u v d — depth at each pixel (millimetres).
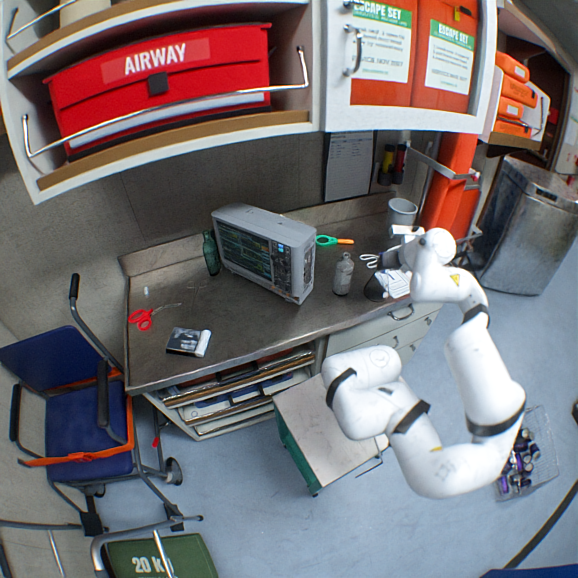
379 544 885
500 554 652
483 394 317
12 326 870
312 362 1048
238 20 507
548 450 1005
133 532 497
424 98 581
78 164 409
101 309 1040
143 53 337
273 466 1197
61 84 300
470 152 857
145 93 398
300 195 1049
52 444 759
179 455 1221
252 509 1045
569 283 1964
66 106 336
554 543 502
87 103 358
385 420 444
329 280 935
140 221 872
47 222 711
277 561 860
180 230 960
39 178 384
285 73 552
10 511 383
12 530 318
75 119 367
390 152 977
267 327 809
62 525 583
